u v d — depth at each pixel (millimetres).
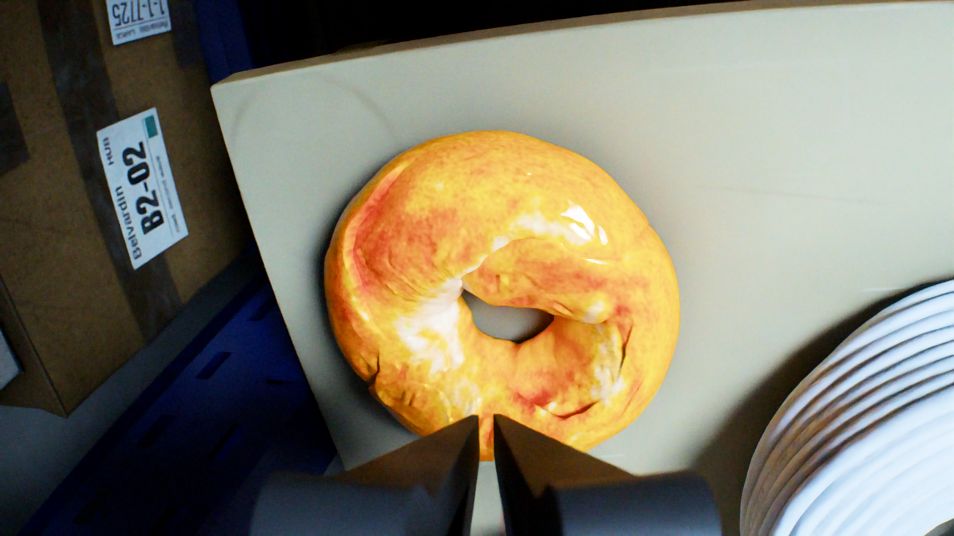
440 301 222
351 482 87
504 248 205
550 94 218
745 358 243
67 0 365
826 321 232
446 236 202
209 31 494
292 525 79
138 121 427
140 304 426
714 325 240
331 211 251
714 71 206
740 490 269
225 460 256
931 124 198
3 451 728
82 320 375
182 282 470
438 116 228
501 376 232
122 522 224
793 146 210
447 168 202
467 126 227
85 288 380
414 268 208
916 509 188
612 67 211
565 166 204
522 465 117
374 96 229
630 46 207
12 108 328
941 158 202
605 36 207
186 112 481
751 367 244
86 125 386
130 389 989
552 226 199
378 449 298
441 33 984
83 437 877
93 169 392
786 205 218
